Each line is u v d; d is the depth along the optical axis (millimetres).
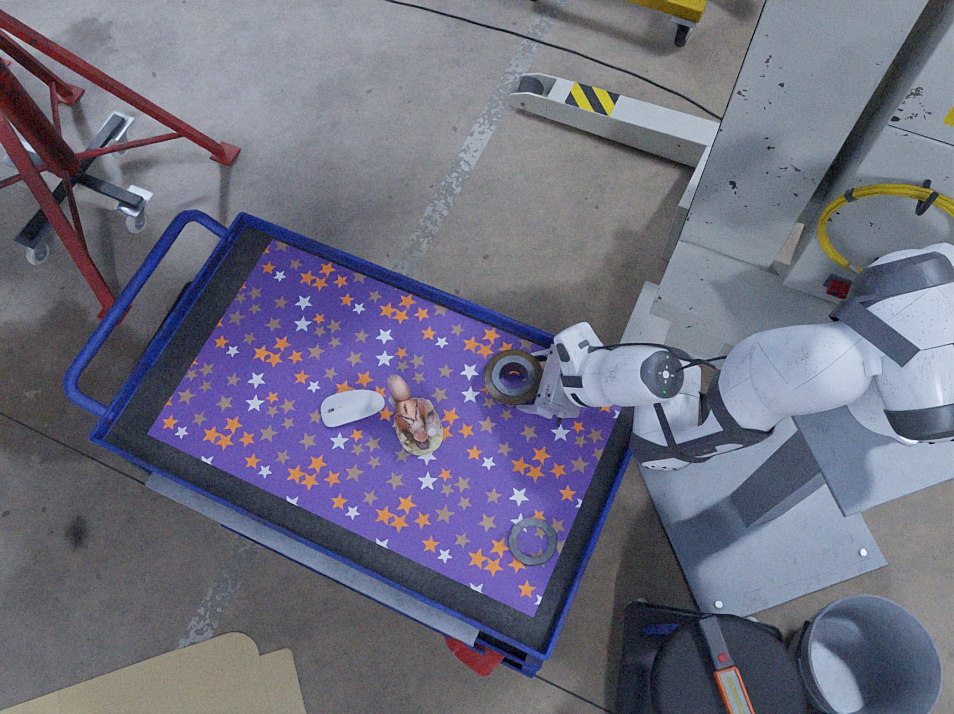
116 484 2319
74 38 3009
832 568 2134
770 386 957
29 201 2724
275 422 1410
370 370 1442
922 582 2122
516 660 1542
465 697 2057
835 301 1758
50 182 2752
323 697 2071
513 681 2068
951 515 2188
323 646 2120
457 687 2067
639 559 2175
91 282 2443
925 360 865
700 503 2216
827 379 897
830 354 896
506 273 2539
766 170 1621
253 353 1464
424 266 2561
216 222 1529
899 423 903
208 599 2180
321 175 2717
